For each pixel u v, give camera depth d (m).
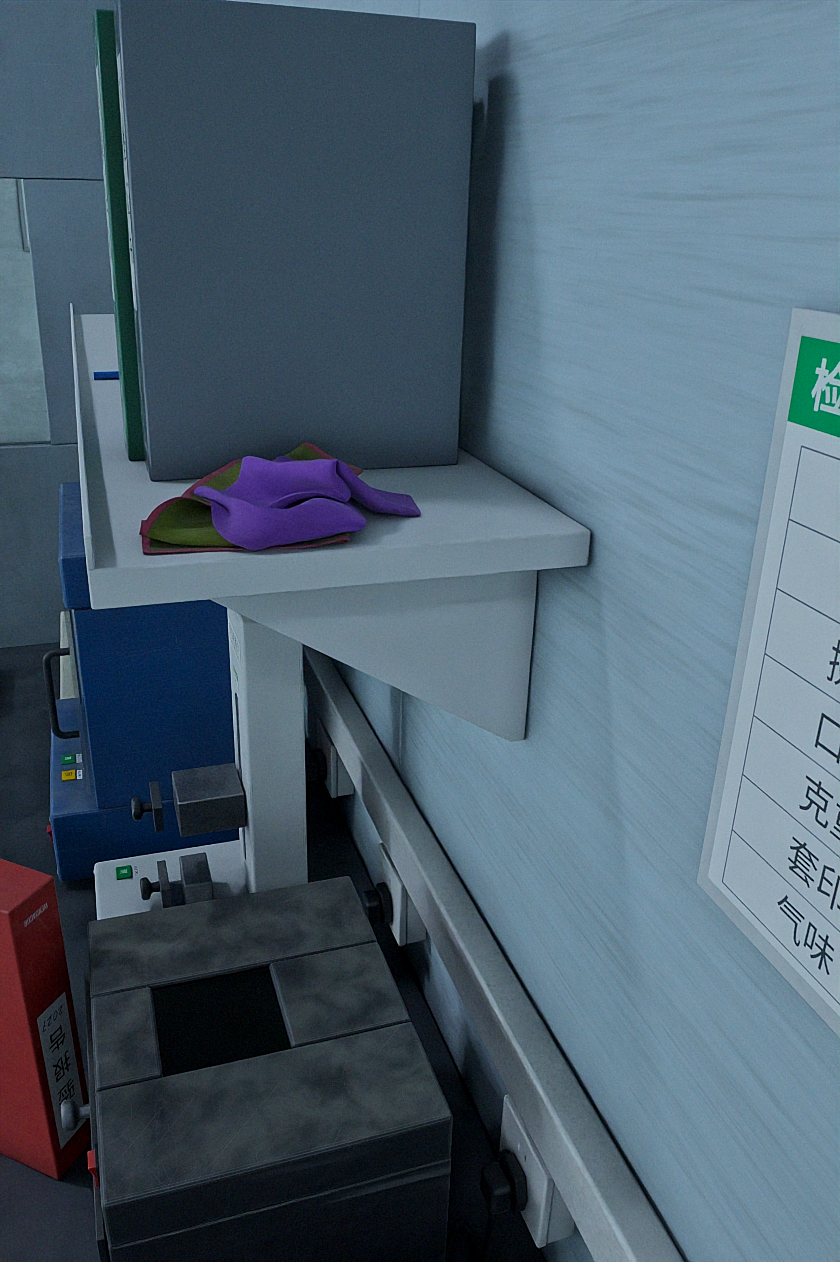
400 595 0.714
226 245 0.689
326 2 1.147
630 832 0.651
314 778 1.412
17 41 1.708
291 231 0.699
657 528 0.584
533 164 0.687
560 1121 0.727
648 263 0.563
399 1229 0.747
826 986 0.467
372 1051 0.771
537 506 0.706
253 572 0.591
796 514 0.456
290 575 0.599
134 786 1.287
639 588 0.610
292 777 1.089
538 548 0.648
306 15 0.649
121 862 1.230
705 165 0.503
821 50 0.417
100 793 1.275
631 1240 0.640
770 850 0.500
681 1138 0.625
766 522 0.478
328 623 0.704
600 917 0.706
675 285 0.540
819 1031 0.485
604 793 0.681
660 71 0.531
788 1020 0.508
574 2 0.609
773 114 0.450
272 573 0.595
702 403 0.528
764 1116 0.536
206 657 1.250
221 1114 0.711
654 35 0.532
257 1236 0.700
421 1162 0.725
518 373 0.746
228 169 0.671
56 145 1.790
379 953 0.873
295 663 1.037
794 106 0.437
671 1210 0.646
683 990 0.606
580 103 0.616
